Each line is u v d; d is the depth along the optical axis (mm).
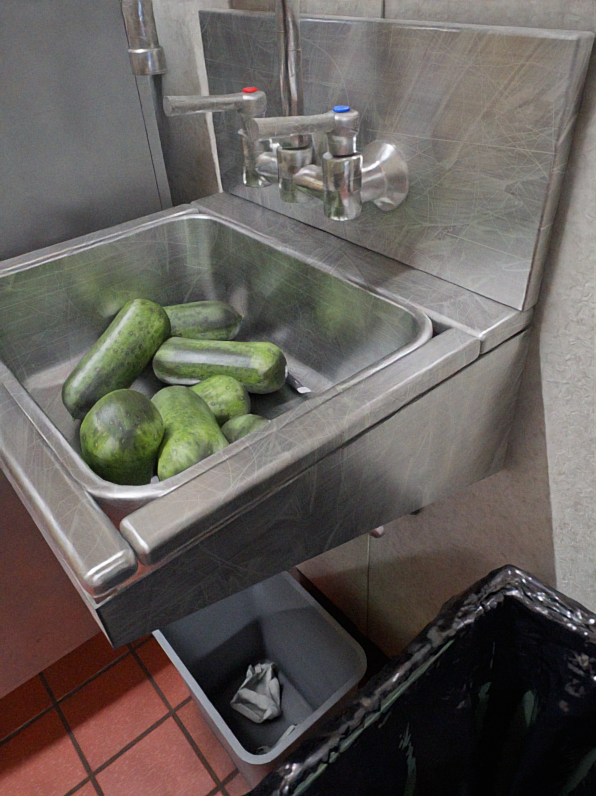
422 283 516
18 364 626
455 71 423
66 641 1003
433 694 516
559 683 526
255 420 493
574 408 494
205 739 1037
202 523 326
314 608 886
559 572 593
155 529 315
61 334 643
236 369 581
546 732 537
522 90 392
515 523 612
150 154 719
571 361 476
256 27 561
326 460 379
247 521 353
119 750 1031
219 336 668
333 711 812
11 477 381
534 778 572
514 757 663
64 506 331
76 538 313
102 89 651
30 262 598
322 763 437
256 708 1054
